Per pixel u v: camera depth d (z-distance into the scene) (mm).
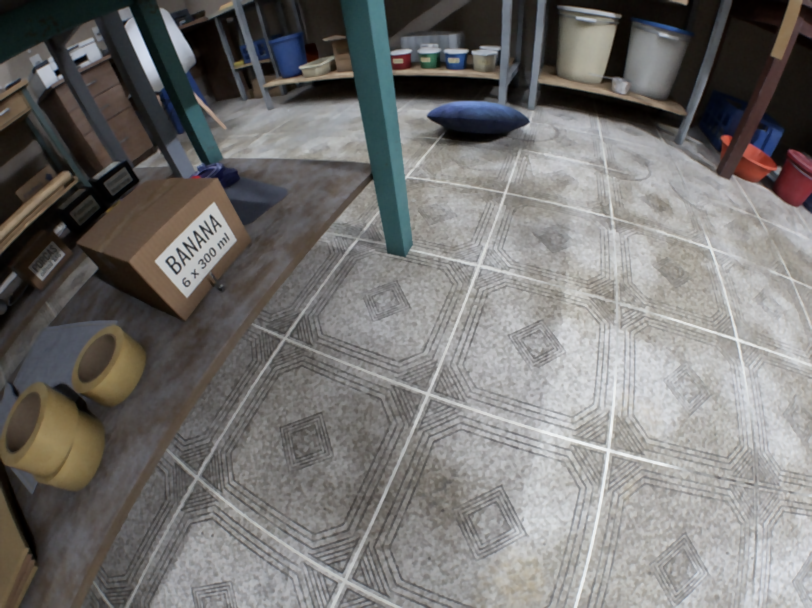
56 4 252
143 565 355
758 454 367
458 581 352
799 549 244
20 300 522
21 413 222
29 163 1203
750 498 328
